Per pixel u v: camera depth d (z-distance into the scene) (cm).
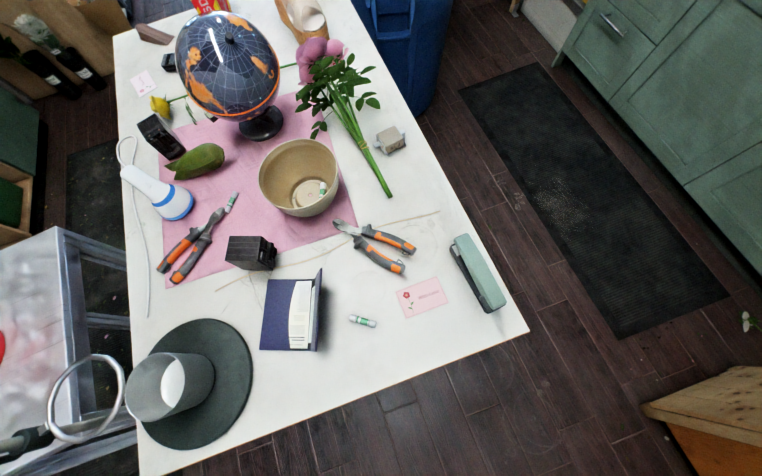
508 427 122.6
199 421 52.6
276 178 63.6
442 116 179.2
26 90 212.3
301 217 65.8
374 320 56.7
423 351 54.0
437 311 56.2
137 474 129.4
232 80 54.3
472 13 206.6
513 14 201.9
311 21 78.7
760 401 90.3
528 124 171.0
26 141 182.5
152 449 52.8
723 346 125.0
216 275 63.0
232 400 53.2
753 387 98.8
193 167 67.0
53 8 180.1
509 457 119.1
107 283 162.2
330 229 64.1
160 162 74.9
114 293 159.8
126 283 161.1
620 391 123.1
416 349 54.3
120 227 173.8
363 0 113.4
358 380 53.4
